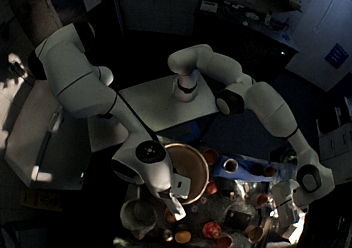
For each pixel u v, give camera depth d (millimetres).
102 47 1185
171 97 975
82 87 249
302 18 1203
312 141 1744
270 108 366
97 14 907
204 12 1416
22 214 831
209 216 636
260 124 1833
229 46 1714
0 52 461
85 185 1446
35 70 231
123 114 384
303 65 1949
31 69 228
